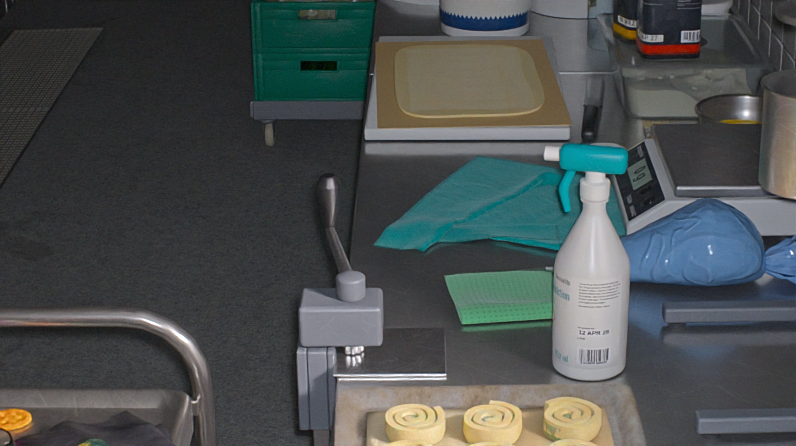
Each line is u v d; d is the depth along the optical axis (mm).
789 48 2781
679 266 2041
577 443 1677
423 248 2202
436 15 3297
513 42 3033
